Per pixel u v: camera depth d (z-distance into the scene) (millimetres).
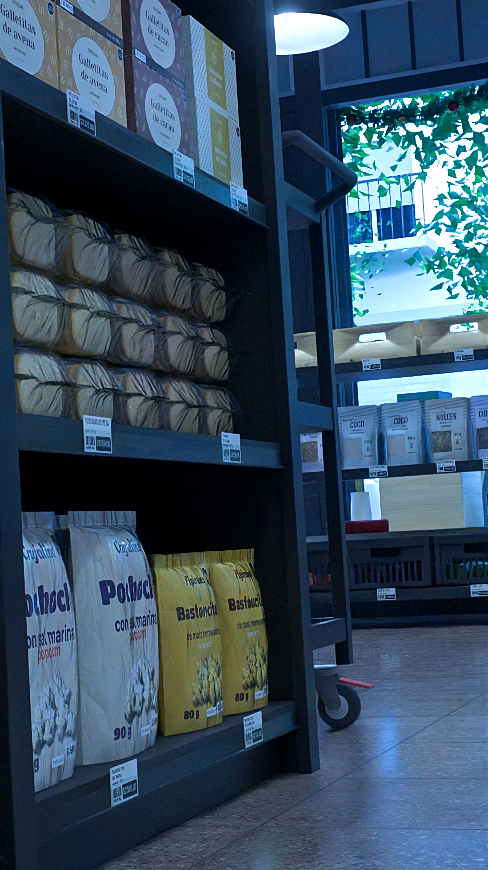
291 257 6446
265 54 2087
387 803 1768
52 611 1453
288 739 2042
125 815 1583
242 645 1929
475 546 5168
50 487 2189
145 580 1669
